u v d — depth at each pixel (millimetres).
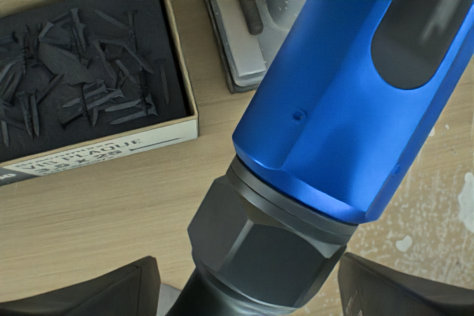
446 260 285
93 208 273
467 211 291
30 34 255
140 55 258
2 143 248
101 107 255
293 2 255
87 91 257
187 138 275
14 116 251
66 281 265
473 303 61
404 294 85
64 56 259
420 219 288
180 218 276
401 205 288
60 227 269
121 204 275
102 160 274
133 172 278
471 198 293
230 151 285
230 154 285
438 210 290
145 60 262
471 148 298
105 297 91
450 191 292
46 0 265
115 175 277
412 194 290
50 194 272
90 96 255
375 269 108
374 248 283
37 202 270
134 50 253
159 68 260
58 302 79
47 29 259
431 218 289
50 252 266
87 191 274
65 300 81
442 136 298
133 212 275
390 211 287
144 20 266
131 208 275
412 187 291
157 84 261
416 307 79
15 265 263
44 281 263
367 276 109
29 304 75
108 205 274
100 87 256
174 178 280
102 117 255
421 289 85
